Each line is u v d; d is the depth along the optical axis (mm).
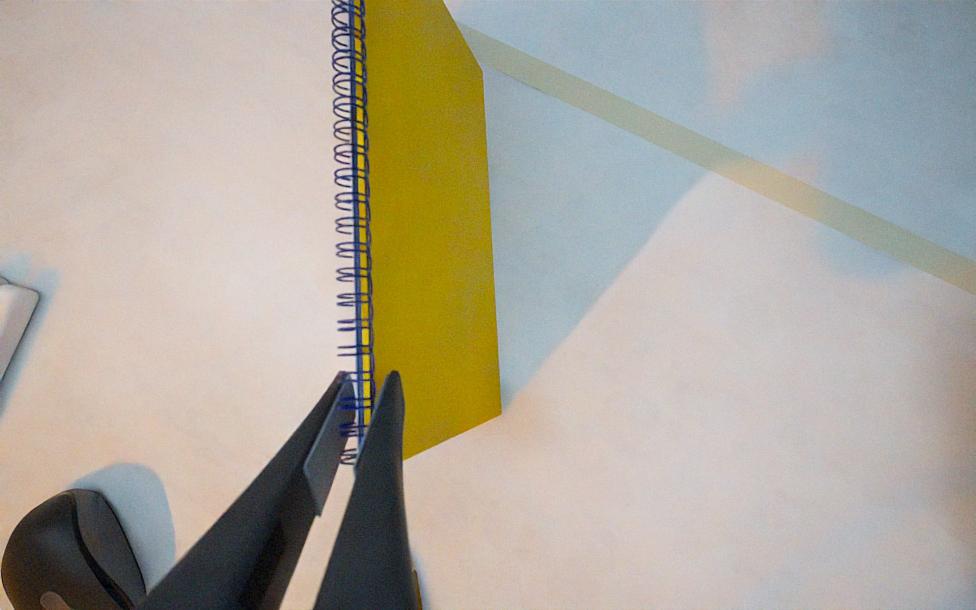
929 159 341
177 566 116
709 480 327
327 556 336
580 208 352
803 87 352
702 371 335
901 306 332
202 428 351
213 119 377
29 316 364
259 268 362
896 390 326
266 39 382
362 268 170
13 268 373
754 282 339
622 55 363
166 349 359
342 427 163
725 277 341
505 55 368
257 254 363
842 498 321
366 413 170
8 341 355
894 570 314
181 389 355
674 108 356
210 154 374
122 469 351
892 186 341
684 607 319
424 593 330
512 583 327
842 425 326
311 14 382
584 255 348
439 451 340
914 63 349
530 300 347
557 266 349
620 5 367
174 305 362
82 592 312
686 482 328
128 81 385
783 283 338
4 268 374
